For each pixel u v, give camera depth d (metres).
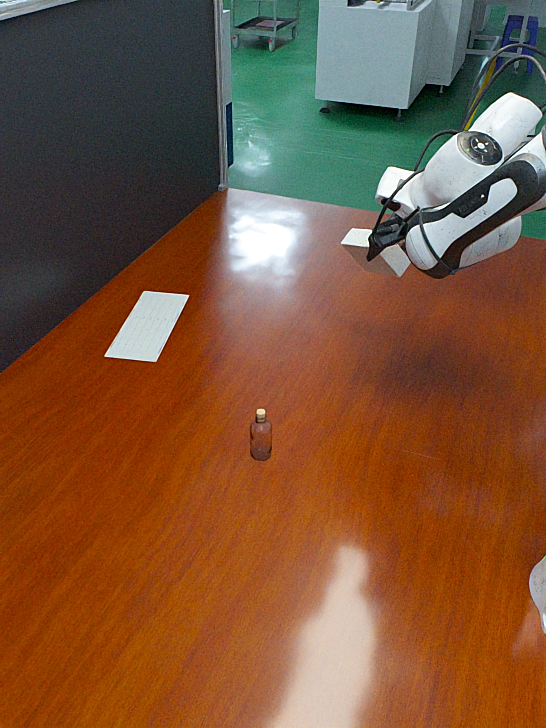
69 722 0.852
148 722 0.853
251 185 4.339
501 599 1.001
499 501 1.154
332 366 1.456
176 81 1.820
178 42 1.785
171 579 1.022
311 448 1.253
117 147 1.633
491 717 0.863
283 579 1.024
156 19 1.666
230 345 1.514
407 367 1.456
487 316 1.623
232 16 7.272
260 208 2.108
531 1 6.331
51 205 1.454
